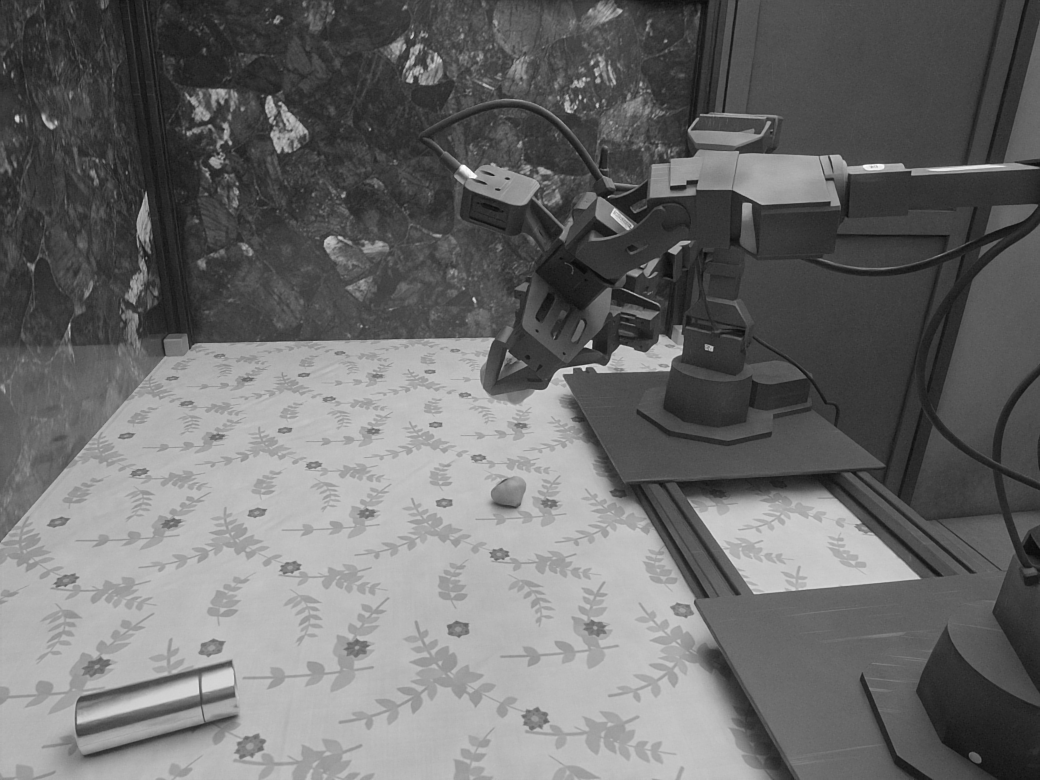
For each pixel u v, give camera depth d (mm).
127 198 1219
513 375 551
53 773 535
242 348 1452
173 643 671
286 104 1329
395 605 735
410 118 1373
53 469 938
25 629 678
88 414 1049
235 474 974
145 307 1295
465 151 1412
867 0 1735
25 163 883
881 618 669
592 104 1416
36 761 544
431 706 613
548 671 656
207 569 778
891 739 527
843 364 2129
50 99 950
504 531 868
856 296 2049
